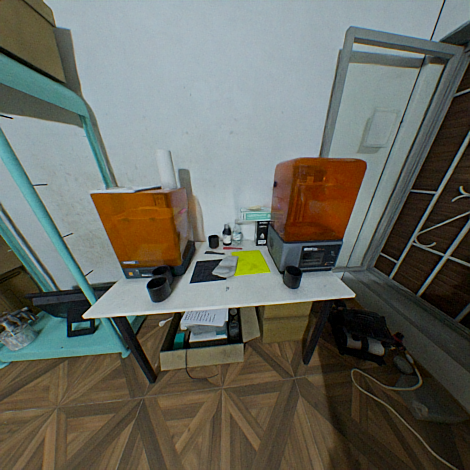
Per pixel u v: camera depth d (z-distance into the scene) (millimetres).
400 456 607
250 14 683
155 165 912
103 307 564
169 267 666
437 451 615
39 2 534
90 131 754
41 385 820
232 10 672
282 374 877
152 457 611
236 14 679
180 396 787
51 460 598
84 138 821
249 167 969
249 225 1148
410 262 1080
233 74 768
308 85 816
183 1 647
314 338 800
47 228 567
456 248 850
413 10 724
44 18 559
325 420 707
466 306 815
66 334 972
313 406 751
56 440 646
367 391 802
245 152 929
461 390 706
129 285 677
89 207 979
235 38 712
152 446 637
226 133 877
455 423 687
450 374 745
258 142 913
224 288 663
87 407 744
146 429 681
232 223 1127
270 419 711
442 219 906
